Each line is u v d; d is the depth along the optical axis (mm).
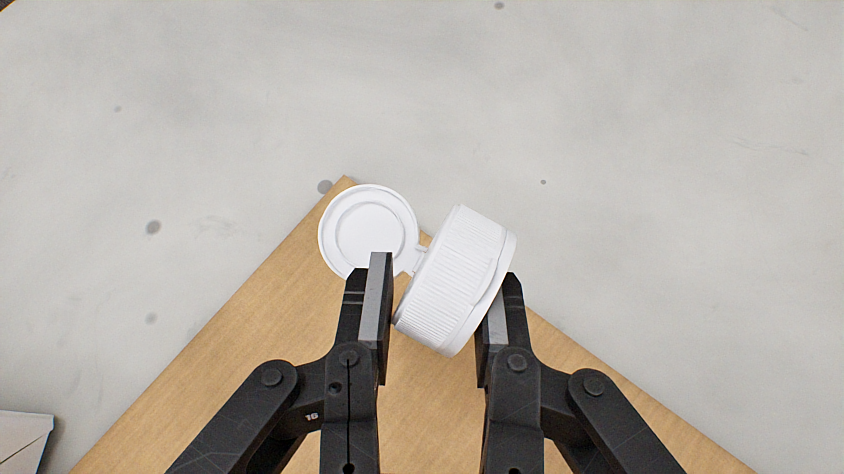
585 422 123
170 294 279
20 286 289
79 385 266
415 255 189
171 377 258
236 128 312
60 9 361
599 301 256
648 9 314
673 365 242
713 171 273
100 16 355
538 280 262
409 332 155
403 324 153
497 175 285
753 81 290
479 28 321
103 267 288
